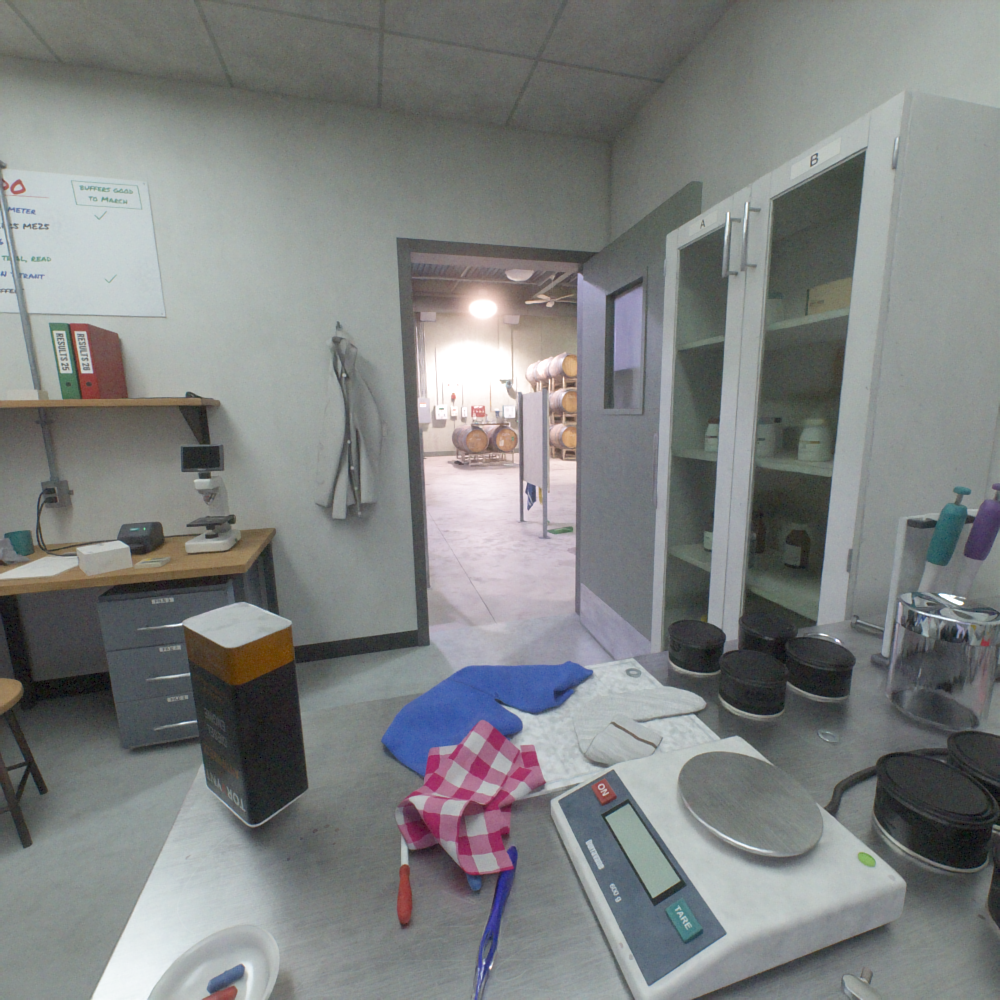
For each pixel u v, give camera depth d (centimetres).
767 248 116.0
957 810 42.8
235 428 227.5
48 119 191.5
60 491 208.7
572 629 287.0
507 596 340.5
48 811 160.7
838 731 61.8
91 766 181.2
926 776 46.8
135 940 38.7
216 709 47.3
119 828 153.4
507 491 792.7
